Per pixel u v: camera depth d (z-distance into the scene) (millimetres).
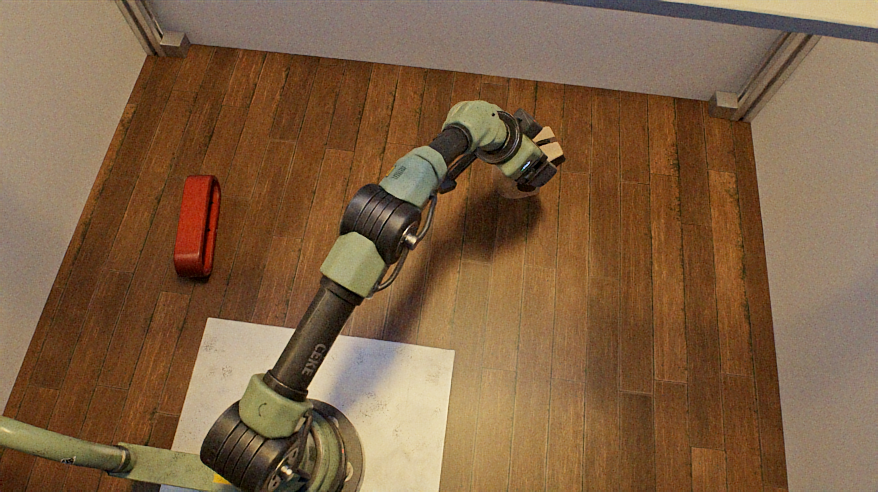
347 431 817
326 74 1136
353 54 1135
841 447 742
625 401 893
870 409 700
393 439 857
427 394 884
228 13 1074
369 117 1096
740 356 923
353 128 1086
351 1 1012
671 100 1122
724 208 1029
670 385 903
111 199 1021
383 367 900
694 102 1121
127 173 1042
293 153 1063
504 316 945
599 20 980
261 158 1058
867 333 722
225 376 891
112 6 1019
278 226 1004
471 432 872
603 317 946
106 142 1056
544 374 908
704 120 1105
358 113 1100
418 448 853
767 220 1001
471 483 843
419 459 847
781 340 914
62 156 941
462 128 672
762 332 939
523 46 1058
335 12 1041
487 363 914
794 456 840
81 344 917
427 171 598
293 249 987
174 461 705
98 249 983
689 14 393
